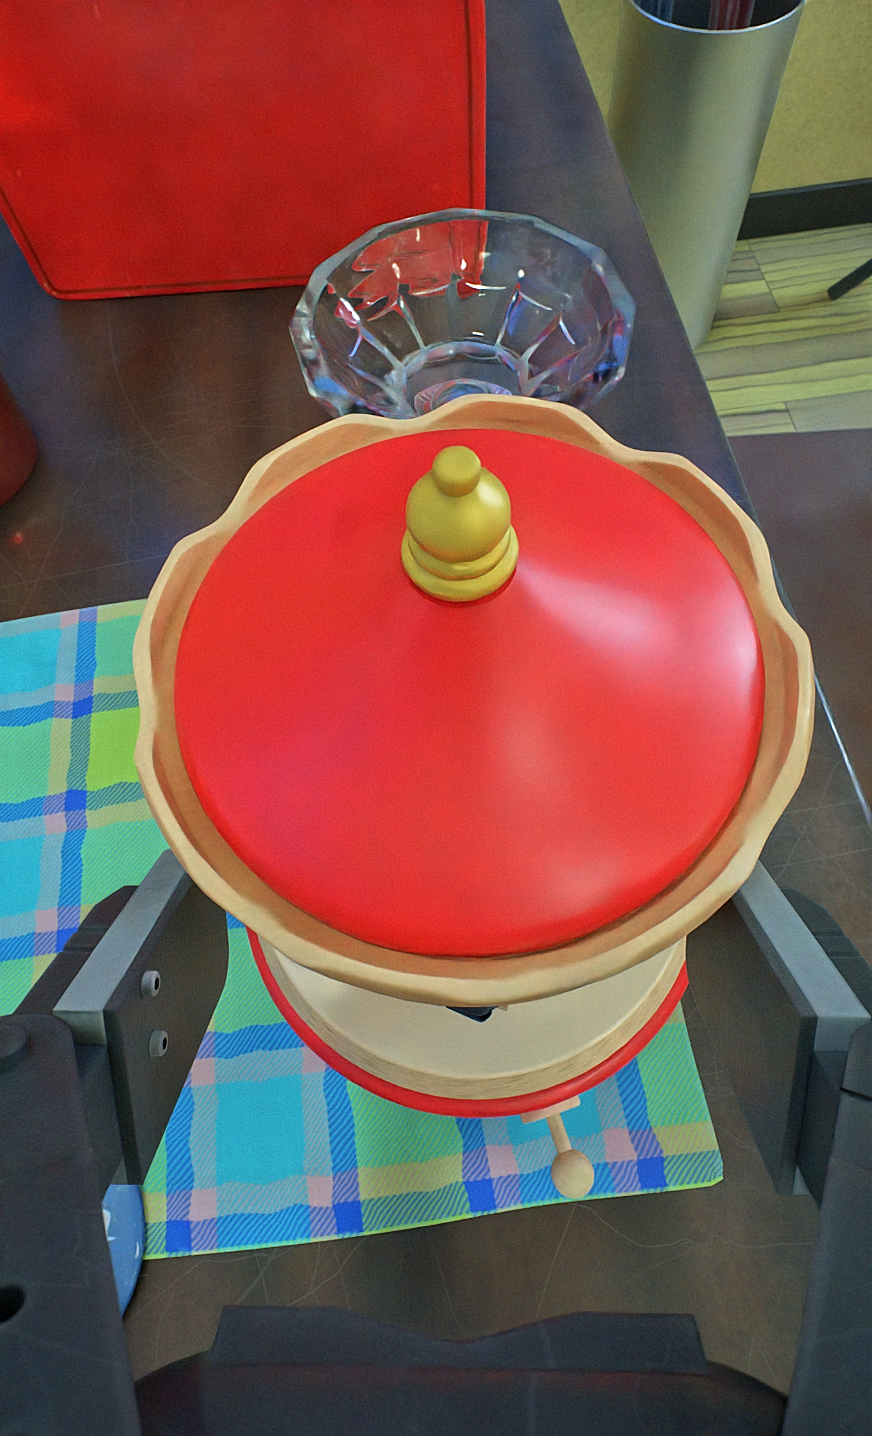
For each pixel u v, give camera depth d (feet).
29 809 0.849
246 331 1.151
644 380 1.070
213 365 1.125
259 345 1.138
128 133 0.994
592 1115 0.699
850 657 1.915
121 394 1.110
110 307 1.189
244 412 1.083
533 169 1.277
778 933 0.311
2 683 0.918
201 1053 0.737
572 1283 0.650
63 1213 0.180
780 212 4.693
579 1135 0.693
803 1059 0.271
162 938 0.315
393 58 0.931
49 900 0.806
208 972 0.374
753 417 4.218
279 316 1.161
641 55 3.284
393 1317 0.647
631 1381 0.165
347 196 1.069
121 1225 0.669
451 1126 0.701
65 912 0.800
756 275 4.681
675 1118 0.694
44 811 0.848
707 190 3.619
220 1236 0.675
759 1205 0.666
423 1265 0.661
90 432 1.083
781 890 0.365
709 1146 0.684
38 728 0.890
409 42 0.917
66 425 1.090
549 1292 0.648
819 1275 0.165
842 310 4.522
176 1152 0.703
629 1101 0.702
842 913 0.763
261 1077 0.726
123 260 1.141
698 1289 0.644
